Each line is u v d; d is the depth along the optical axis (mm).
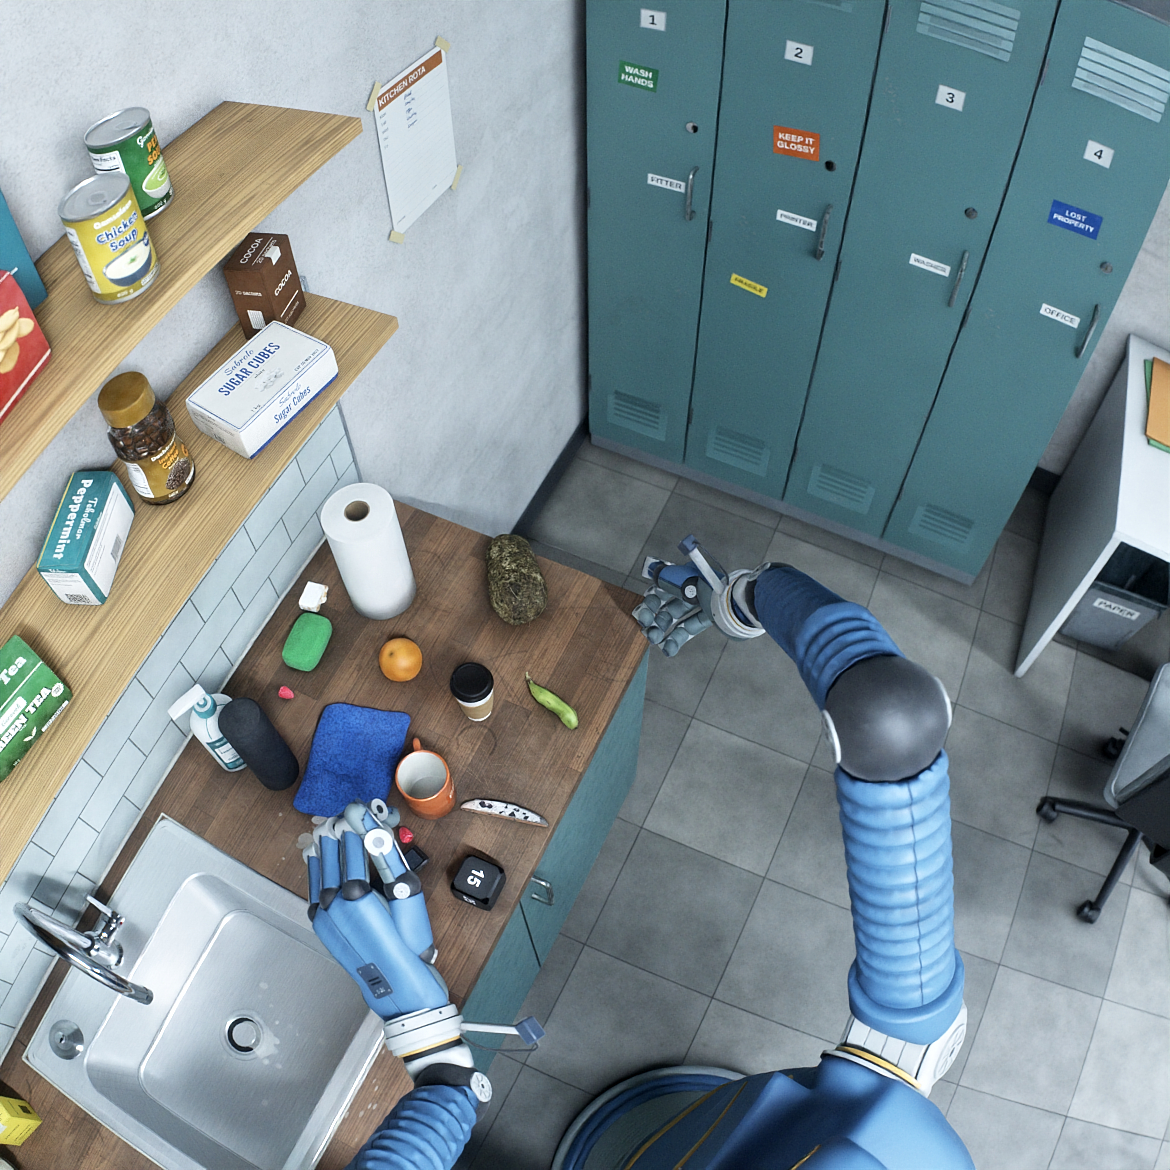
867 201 1867
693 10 1664
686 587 1323
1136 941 2124
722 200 2037
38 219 852
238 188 915
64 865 1265
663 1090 1793
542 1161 1906
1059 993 2070
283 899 1364
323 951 1460
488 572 1608
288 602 1649
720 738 2479
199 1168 1127
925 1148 806
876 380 2261
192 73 962
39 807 886
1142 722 1984
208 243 863
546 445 2716
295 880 1384
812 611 910
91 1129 1143
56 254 875
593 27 1789
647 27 1739
